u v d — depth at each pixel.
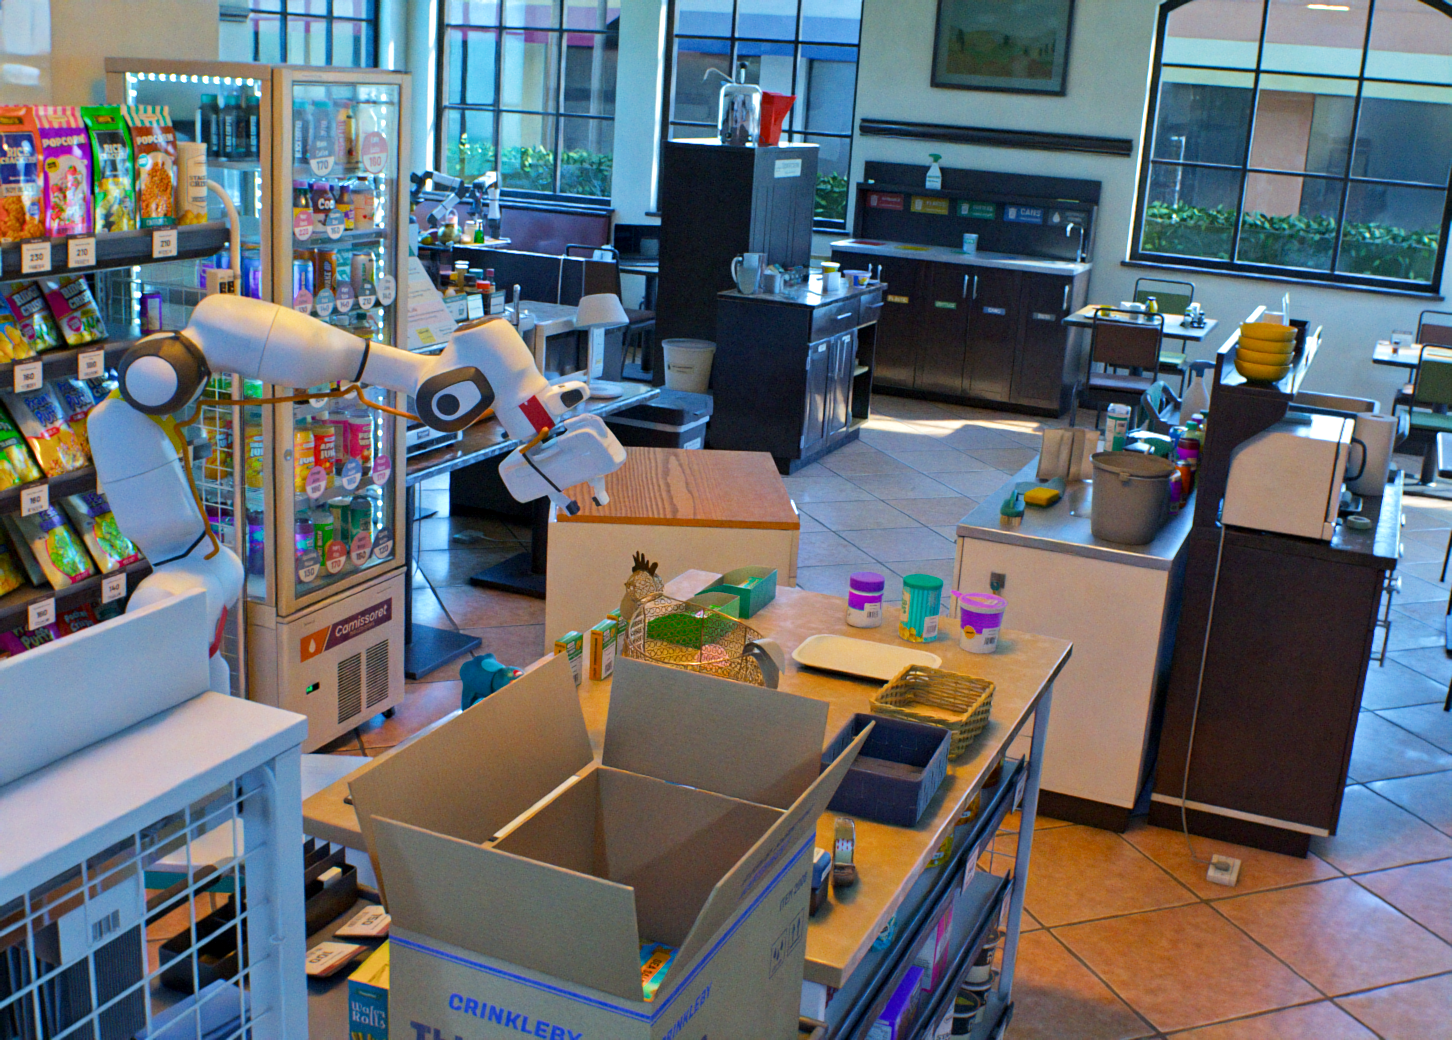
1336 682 3.892
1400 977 3.487
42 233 3.203
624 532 3.961
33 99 3.730
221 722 1.185
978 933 2.822
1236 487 3.904
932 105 9.774
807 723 1.623
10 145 3.089
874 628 2.901
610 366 6.481
